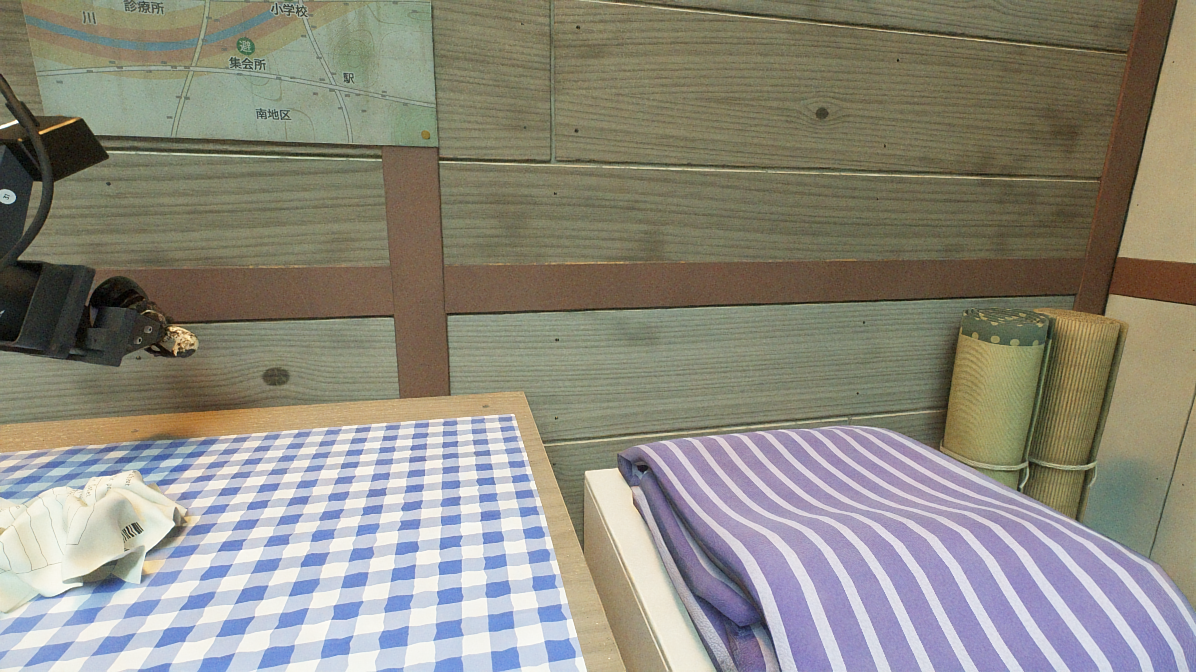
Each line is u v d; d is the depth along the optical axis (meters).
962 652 0.351
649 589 0.513
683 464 0.569
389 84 0.599
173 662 0.286
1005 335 0.741
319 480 0.475
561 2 0.626
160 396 0.623
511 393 0.701
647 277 0.723
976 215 0.825
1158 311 0.852
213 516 0.419
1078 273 0.894
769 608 0.353
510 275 0.680
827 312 0.804
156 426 0.585
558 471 0.760
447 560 0.371
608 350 0.738
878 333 0.833
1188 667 0.363
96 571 0.355
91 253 0.576
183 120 0.563
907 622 0.359
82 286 0.417
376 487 0.465
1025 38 0.776
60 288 0.414
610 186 0.687
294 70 0.576
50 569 0.337
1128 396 0.896
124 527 0.365
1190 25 0.801
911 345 0.853
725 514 0.469
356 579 0.352
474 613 0.323
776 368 0.805
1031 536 0.418
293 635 0.305
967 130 0.788
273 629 0.309
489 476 0.486
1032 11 0.769
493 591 0.342
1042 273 0.876
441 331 0.676
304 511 0.428
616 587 0.592
